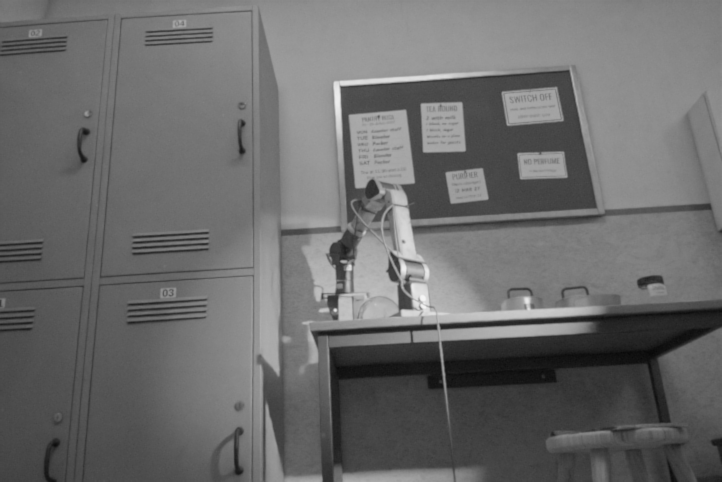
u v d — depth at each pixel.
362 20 2.599
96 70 2.010
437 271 2.229
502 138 2.381
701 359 2.103
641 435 1.318
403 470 2.012
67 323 1.736
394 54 2.540
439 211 2.289
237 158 1.892
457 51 2.536
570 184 2.310
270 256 1.979
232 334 1.712
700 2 2.584
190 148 1.908
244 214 1.830
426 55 2.534
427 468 2.012
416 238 2.273
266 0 2.645
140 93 1.977
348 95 2.464
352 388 2.101
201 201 1.848
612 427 1.336
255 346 1.699
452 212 2.286
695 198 2.296
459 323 1.607
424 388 2.095
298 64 2.536
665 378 2.086
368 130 2.409
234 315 1.730
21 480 1.602
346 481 2.006
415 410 2.072
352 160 2.369
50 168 1.897
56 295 1.764
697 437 2.021
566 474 1.487
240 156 1.894
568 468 1.489
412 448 2.033
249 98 1.961
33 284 1.776
